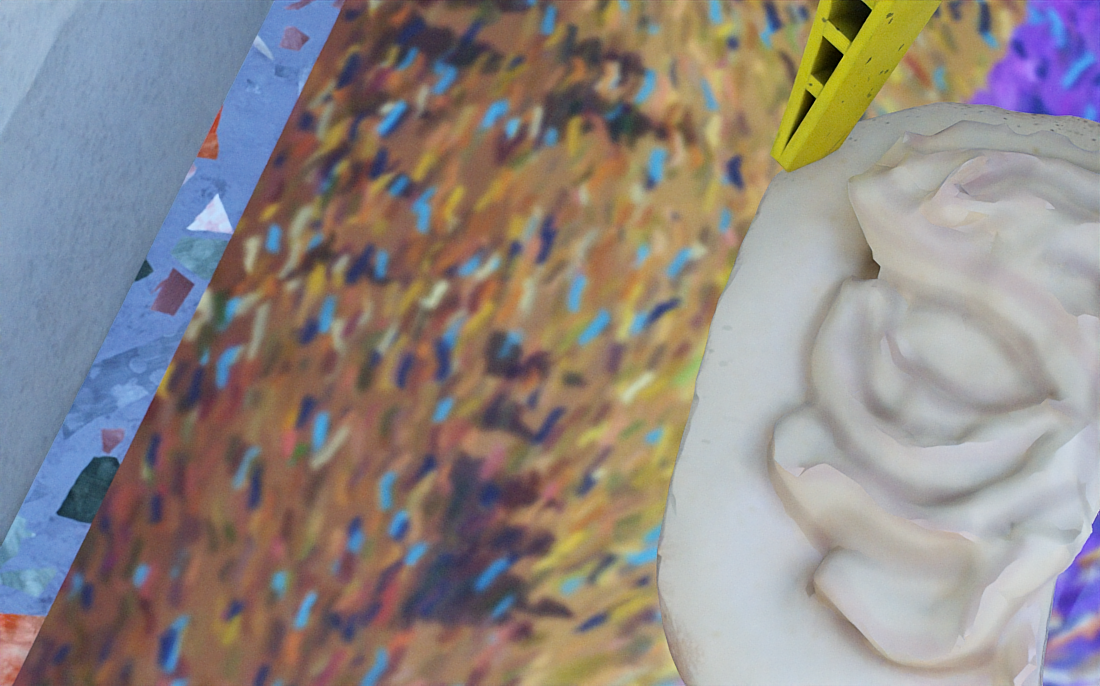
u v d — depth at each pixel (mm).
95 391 720
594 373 709
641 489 689
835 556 346
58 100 830
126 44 866
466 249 732
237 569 688
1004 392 346
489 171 745
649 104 752
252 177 752
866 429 348
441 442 701
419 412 707
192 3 906
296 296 729
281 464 703
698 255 725
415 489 695
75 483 706
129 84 875
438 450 700
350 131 756
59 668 677
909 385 350
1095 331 338
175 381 718
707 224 729
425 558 684
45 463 710
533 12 772
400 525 690
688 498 358
